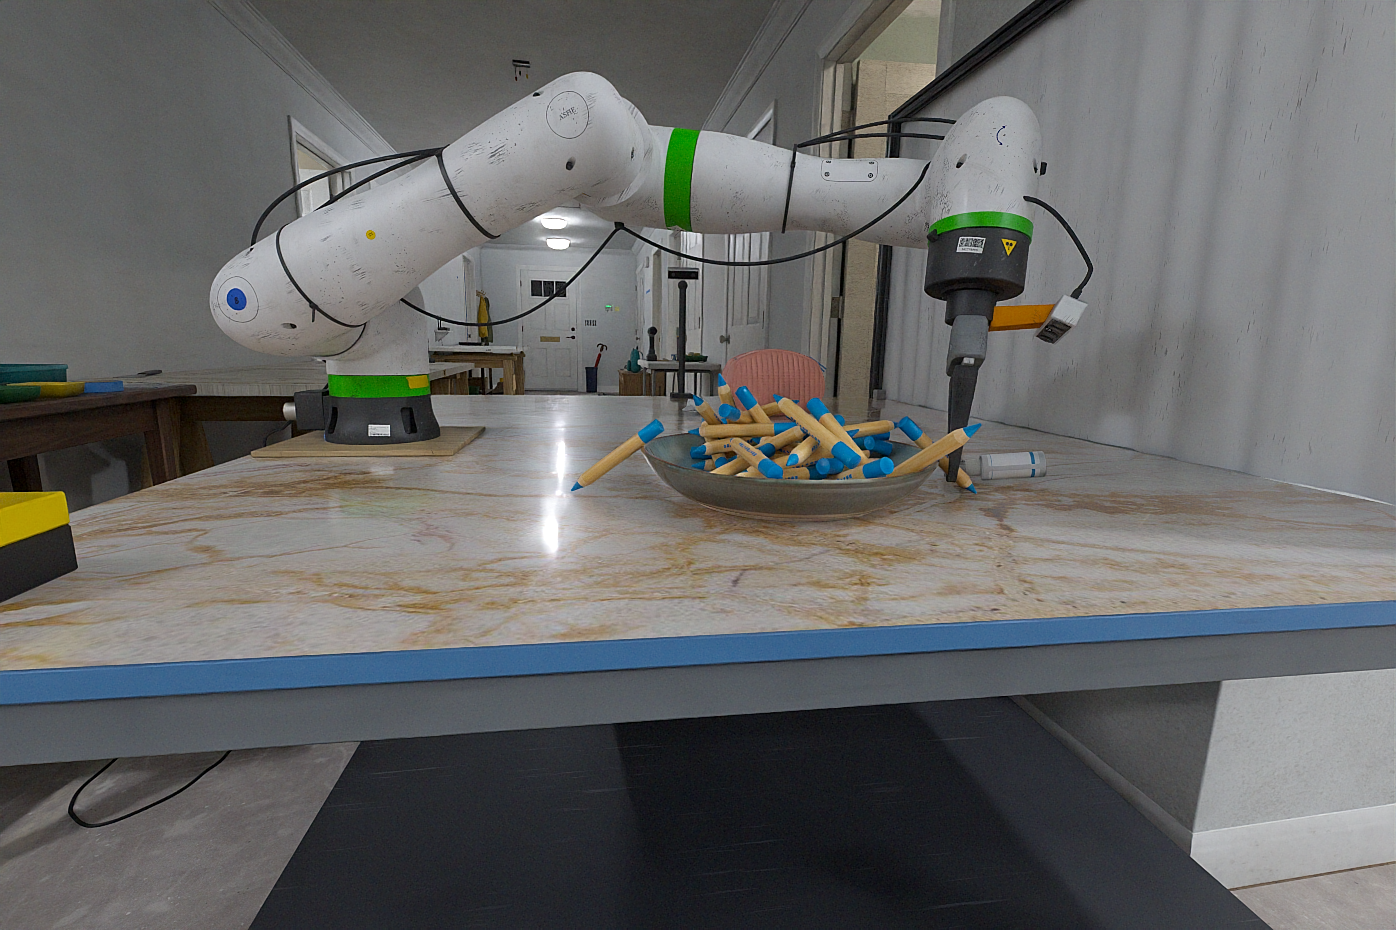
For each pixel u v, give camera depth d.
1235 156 0.857
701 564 0.462
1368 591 0.434
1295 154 0.789
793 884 0.815
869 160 0.792
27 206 1.887
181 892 1.053
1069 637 0.387
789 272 3.086
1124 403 1.057
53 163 1.984
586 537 0.520
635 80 3.831
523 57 3.547
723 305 4.502
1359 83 0.717
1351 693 1.085
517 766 1.030
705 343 5.167
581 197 0.755
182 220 2.627
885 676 0.385
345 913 0.762
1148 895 0.809
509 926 0.749
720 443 0.686
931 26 2.744
